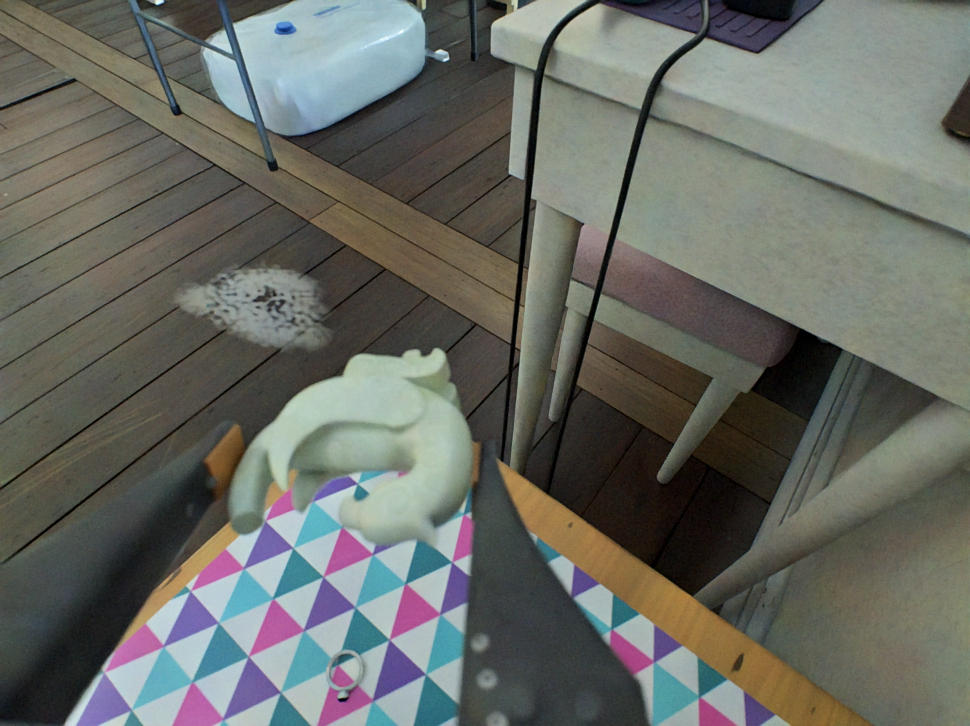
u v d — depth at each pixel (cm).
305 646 29.6
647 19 37.5
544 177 44.0
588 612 31.0
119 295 122.0
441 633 30.1
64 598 8.9
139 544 10.4
